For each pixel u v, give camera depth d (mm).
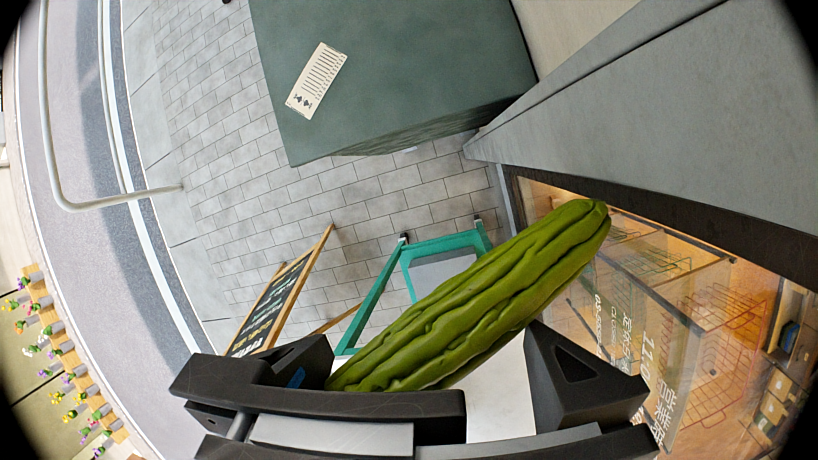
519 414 497
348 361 110
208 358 75
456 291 108
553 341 97
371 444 53
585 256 115
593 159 119
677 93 54
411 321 109
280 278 1298
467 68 381
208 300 1747
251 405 60
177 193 1586
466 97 392
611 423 74
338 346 574
